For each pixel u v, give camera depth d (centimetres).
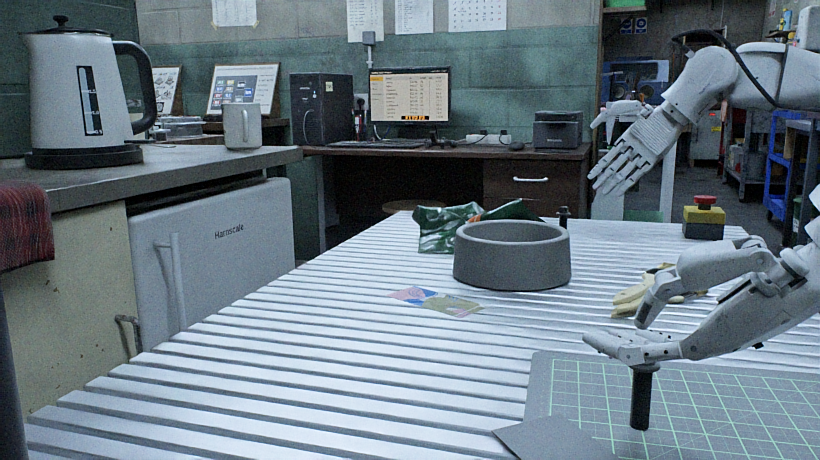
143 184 93.0
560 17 307.7
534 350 70.5
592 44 305.6
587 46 306.4
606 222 138.9
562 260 93.2
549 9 308.6
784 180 560.1
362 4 338.6
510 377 63.9
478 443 52.0
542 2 309.0
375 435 53.7
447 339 74.7
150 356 70.2
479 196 323.0
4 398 28.9
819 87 95.9
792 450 49.8
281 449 51.5
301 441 52.6
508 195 272.2
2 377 28.8
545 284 91.5
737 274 36.5
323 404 58.9
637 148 111.1
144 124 113.9
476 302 86.9
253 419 57.5
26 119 129.1
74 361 84.2
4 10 123.2
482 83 326.7
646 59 850.1
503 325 79.0
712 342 39.0
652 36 857.0
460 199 326.7
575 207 263.9
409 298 88.8
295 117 311.3
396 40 337.1
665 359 41.4
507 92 323.7
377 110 331.2
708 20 831.1
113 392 62.2
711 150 805.8
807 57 96.4
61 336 82.0
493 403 58.6
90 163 100.2
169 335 102.8
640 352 42.3
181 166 102.0
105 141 102.2
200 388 62.9
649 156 110.0
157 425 55.5
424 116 323.4
